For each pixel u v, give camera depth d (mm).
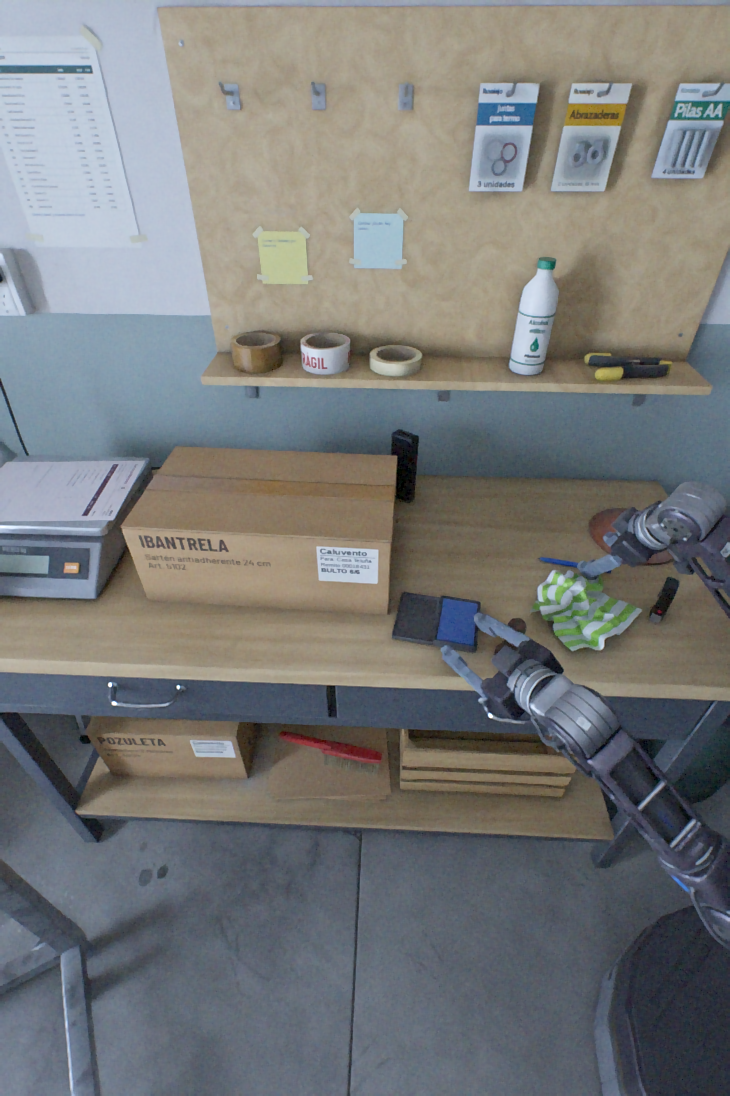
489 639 930
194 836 1515
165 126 917
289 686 977
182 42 833
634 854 1480
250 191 957
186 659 897
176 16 816
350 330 1105
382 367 1046
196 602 994
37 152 947
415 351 1085
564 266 1011
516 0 801
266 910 1378
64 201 994
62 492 1074
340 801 1391
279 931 1344
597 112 848
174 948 1317
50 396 1252
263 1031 1201
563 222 965
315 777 1431
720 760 1396
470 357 1125
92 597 982
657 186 925
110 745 1340
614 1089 1049
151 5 822
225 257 1028
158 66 867
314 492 962
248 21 816
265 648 914
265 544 888
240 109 884
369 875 1440
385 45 826
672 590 917
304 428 1275
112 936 1336
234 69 852
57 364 1201
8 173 971
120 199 988
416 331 1101
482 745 1502
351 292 1058
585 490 1276
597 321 1072
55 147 941
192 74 858
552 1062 1164
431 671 879
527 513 1207
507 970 1285
